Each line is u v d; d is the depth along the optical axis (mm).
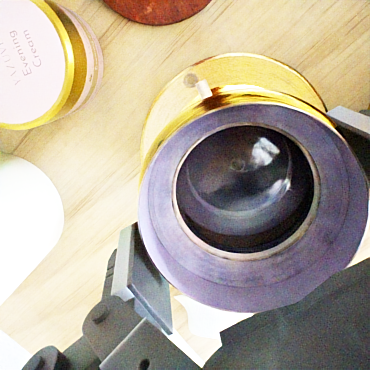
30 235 176
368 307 53
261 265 125
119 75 187
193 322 221
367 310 53
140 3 164
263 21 172
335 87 179
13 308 244
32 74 145
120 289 93
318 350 52
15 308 244
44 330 248
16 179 184
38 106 149
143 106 191
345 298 56
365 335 50
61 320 244
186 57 181
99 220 216
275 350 56
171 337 226
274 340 57
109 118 195
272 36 174
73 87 149
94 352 85
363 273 60
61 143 202
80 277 231
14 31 140
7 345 652
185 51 180
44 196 196
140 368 60
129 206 211
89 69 164
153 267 115
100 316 84
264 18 172
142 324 68
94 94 186
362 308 54
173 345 59
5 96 149
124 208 212
